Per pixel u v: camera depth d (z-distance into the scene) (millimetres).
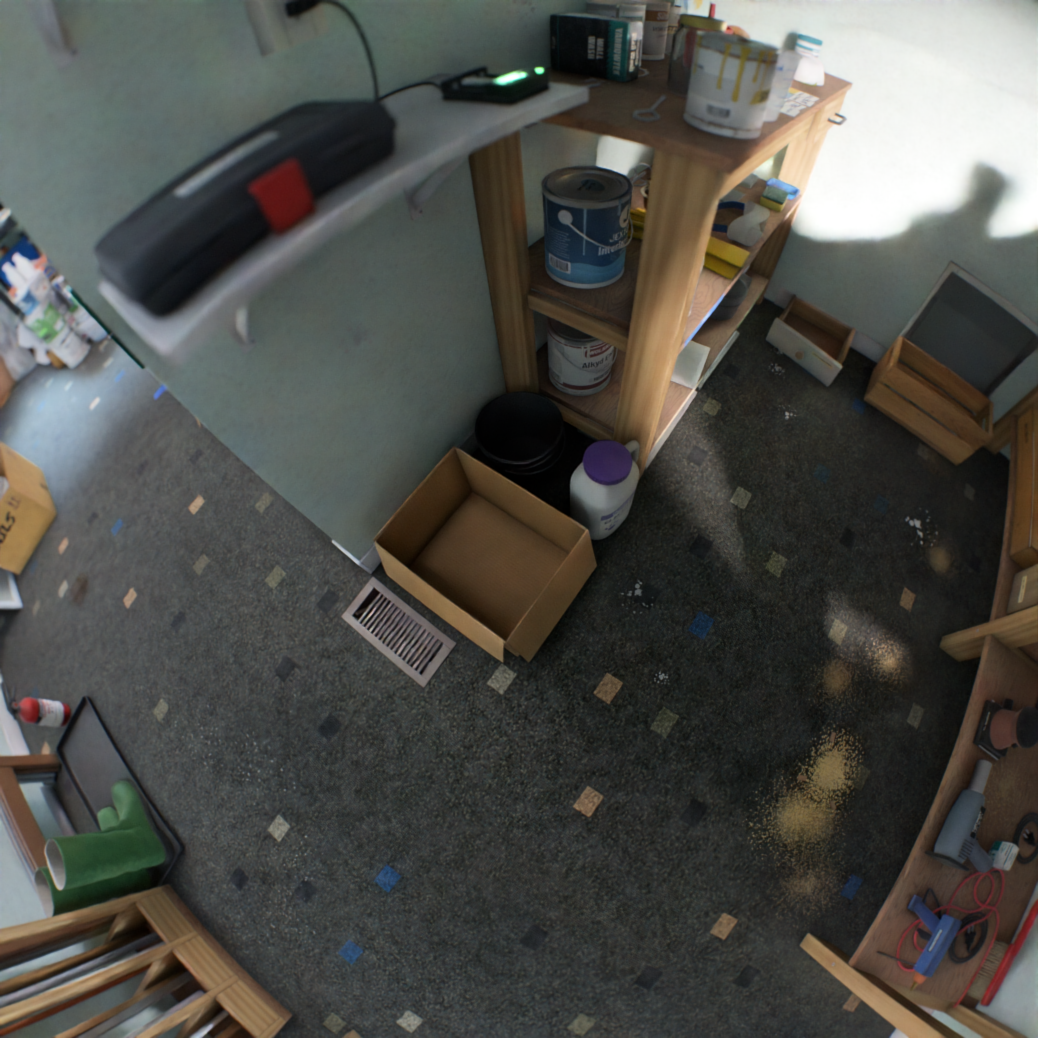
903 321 1208
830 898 793
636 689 1006
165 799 860
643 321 725
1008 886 590
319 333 603
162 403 1367
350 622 1060
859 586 1088
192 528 1163
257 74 278
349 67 352
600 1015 707
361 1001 700
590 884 839
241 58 251
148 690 972
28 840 549
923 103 644
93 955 472
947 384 1200
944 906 593
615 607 1078
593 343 986
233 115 294
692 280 605
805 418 1290
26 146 140
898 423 1295
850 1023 639
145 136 233
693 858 856
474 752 953
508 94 350
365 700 992
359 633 1053
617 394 1159
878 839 839
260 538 1149
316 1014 671
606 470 921
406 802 906
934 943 489
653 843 873
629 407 950
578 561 953
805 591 1086
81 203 221
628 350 807
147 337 239
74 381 1483
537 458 1034
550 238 763
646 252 602
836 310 1354
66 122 158
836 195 1025
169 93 221
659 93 507
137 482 1233
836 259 1202
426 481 970
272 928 758
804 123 627
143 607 1065
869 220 1022
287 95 324
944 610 1054
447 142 324
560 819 897
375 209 543
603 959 767
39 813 721
